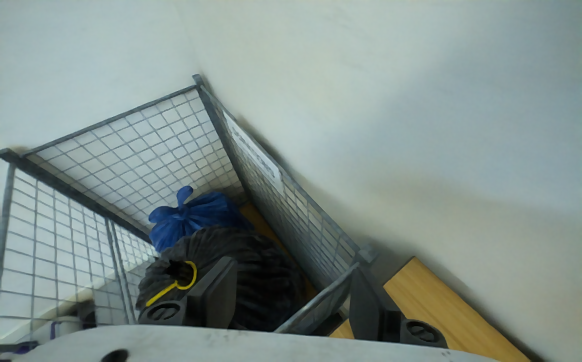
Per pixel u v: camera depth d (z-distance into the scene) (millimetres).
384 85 195
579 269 147
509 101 131
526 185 147
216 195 977
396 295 238
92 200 788
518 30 113
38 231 780
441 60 149
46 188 710
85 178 759
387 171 252
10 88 532
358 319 98
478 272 221
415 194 235
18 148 609
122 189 863
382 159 248
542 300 180
